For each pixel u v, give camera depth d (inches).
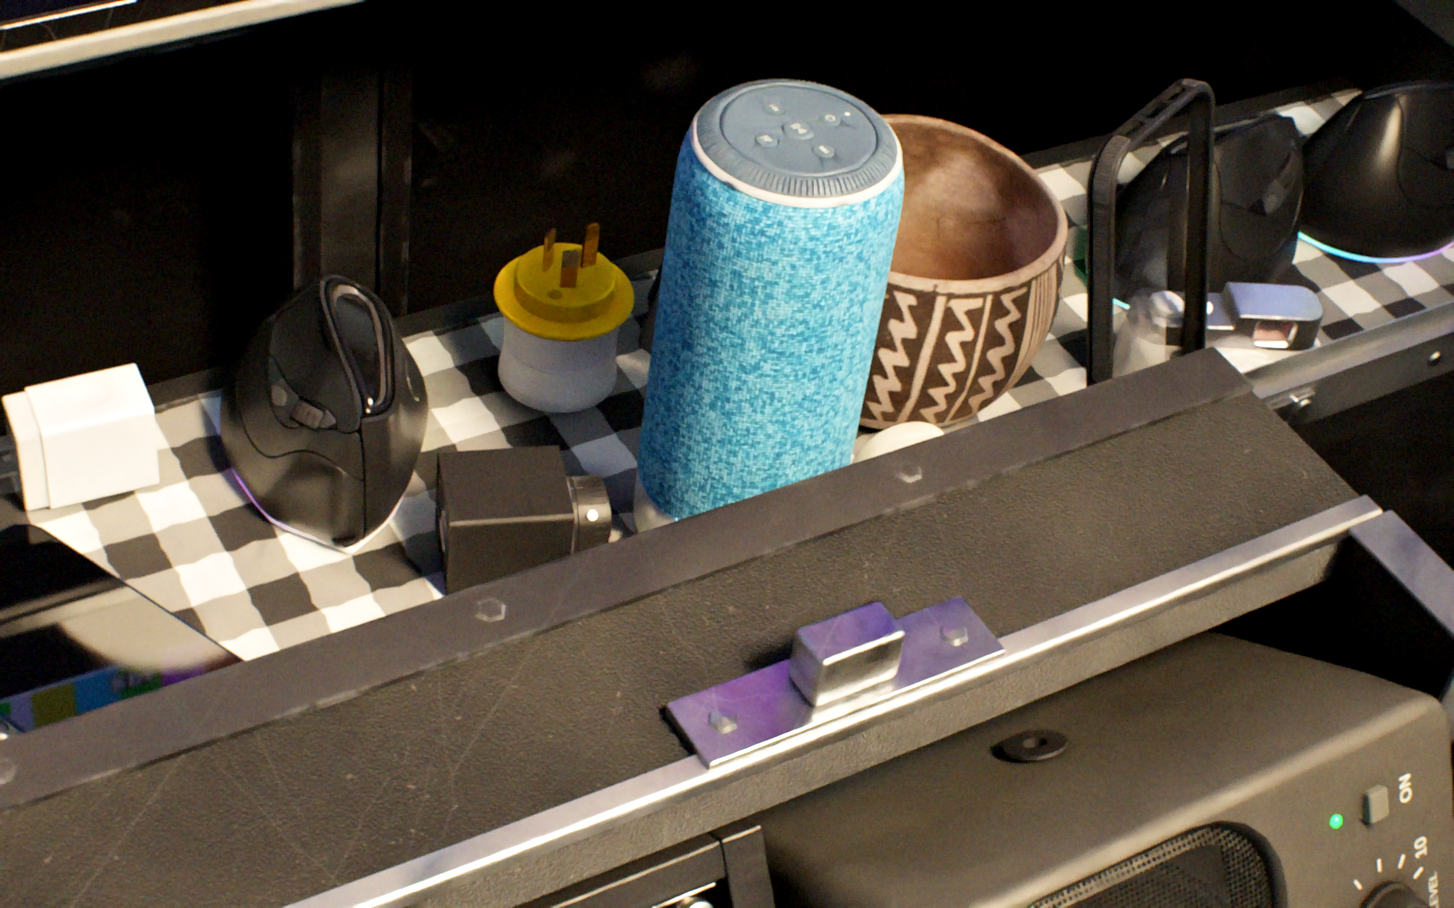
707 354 28.77
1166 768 22.77
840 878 21.69
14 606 29.27
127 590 29.78
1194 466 25.20
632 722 21.40
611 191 52.17
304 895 19.43
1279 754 22.63
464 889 20.01
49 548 30.12
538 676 21.68
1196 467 25.19
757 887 21.87
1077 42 52.17
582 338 32.79
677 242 28.36
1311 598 25.73
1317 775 22.63
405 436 31.29
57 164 43.36
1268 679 24.57
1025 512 24.28
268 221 44.21
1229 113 42.99
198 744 20.42
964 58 55.58
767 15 51.04
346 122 42.07
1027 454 24.88
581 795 20.67
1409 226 39.36
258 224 44.90
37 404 30.53
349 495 30.43
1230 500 24.85
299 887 19.48
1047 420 25.35
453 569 30.52
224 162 45.59
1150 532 24.29
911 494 24.16
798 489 23.99
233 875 19.48
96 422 30.48
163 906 19.13
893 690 21.89
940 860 21.64
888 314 32.64
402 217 44.17
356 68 41.34
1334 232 39.46
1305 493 25.10
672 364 29.42
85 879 19.22
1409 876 23.67
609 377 34.16
